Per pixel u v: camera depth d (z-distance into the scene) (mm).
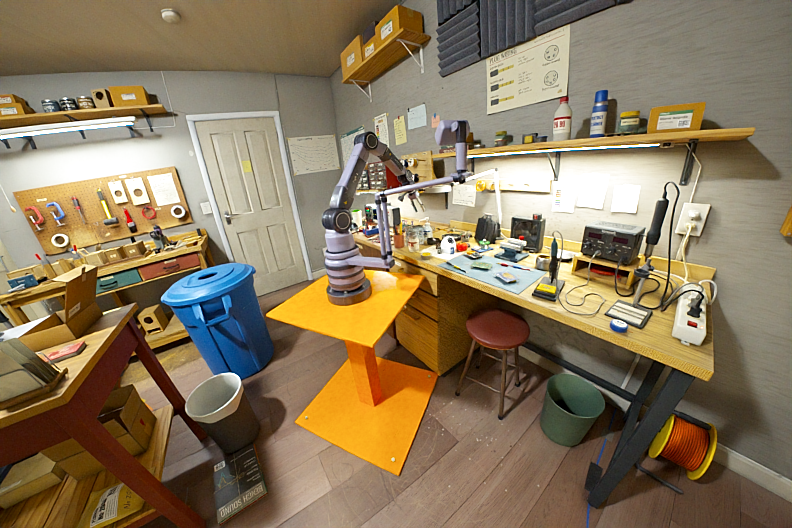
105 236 1781
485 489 857
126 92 1517
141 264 1583
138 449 796
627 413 970
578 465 871
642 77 690
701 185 654
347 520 805
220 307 1328
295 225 2823
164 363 1744
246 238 2544
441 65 1327
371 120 2147
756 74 481
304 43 1787
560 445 962
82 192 1615
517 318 1143
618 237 716
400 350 1727
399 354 1689
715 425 747
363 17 1548
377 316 890
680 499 682
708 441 665
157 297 2157
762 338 605
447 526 760
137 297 2051
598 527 675
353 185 930
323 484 934
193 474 970
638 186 804
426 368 1536
